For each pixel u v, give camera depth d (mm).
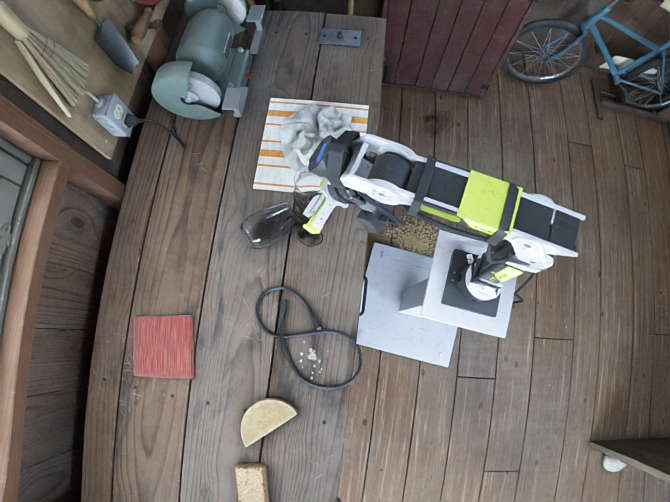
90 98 702
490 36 1473
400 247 1773
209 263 872
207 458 768
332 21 1003
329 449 767
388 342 1670
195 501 746
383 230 1793
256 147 921
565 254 441
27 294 606
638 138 1870
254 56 995
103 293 854
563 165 1841
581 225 1768
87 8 588
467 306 870
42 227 634
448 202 475
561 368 1623
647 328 1638
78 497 849
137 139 1079
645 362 1601
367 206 633
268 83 961
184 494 749
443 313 884
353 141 536
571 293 1697
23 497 654
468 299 867
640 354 1612
